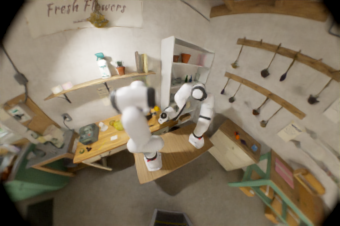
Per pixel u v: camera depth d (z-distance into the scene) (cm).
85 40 31.9
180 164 64.2
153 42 70.3
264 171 73.7
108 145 66.0
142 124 26.8
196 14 63.0
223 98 121.7
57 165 45.6
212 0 45.3
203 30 86.3
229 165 102.6
